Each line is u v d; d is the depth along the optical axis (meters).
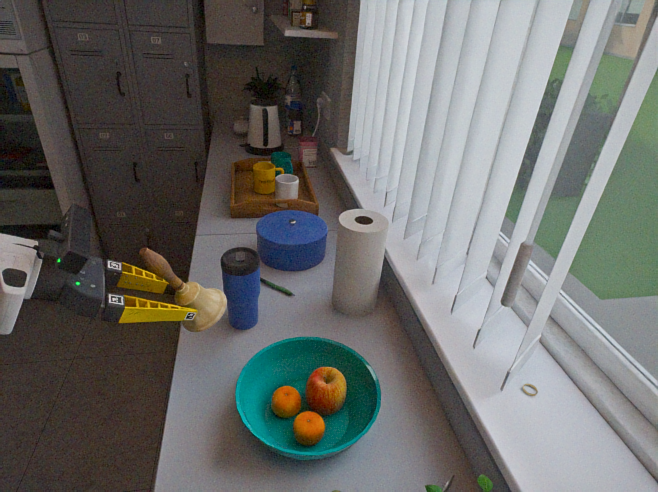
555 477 0.568
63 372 1.923
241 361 0.867
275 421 0.750
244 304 0.902
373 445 0.725
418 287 0.916
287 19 1.998
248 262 0.877
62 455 1.596
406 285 0.922
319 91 2.016
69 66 1.885
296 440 0.721
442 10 0.909
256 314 0.948
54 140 1.885
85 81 1.927
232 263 0.871
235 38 2.236
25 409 1.751
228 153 1.899
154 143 2.124
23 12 1.657
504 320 0.840
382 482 0.672
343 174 1.461
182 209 2.335
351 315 1.008
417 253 1.036
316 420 0.710
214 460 0.685
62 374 1.914
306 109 2.378
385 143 1.219
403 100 1.061
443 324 0.818
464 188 0.813
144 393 1.854
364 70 1.364
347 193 1.474
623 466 0.588
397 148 1.133
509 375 0.642
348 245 0.917
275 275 1.129
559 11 0.606
